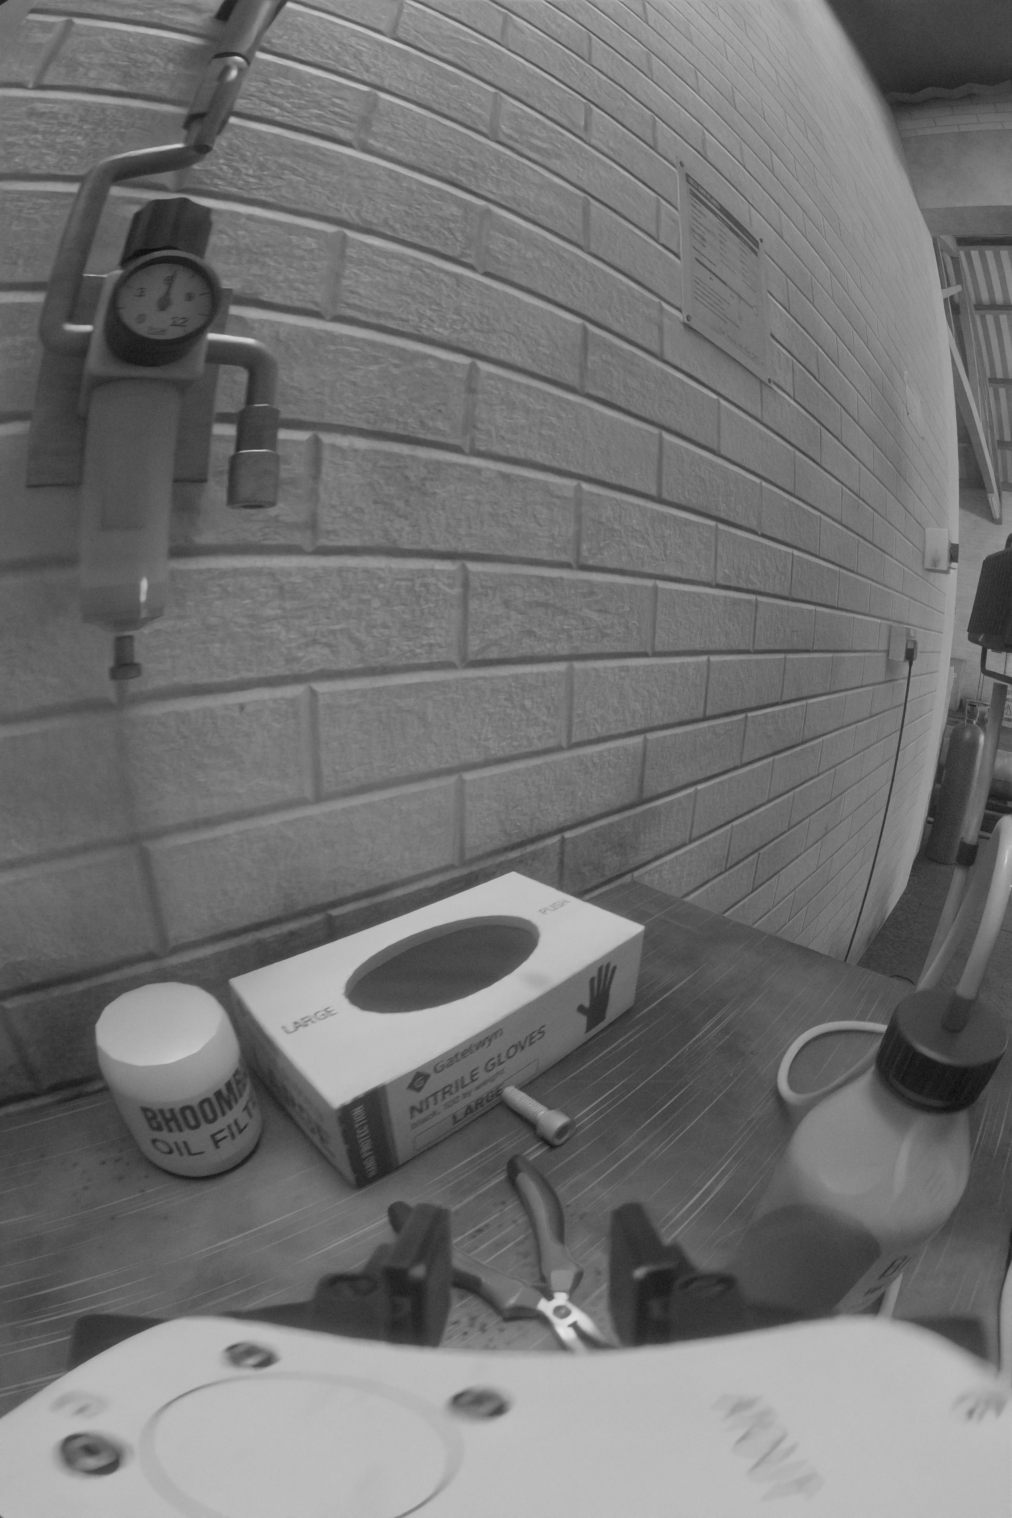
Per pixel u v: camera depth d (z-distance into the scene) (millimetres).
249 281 237
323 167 231
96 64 100
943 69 899
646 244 438
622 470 484
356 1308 63
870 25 814
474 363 357
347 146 232
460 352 346
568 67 303
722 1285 73
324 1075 241
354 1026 278
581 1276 192
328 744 355
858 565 994
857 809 1308
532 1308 173
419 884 429
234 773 315
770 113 552
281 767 336
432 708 405
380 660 368
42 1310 117
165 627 269
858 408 907
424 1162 264
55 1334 109
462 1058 279
